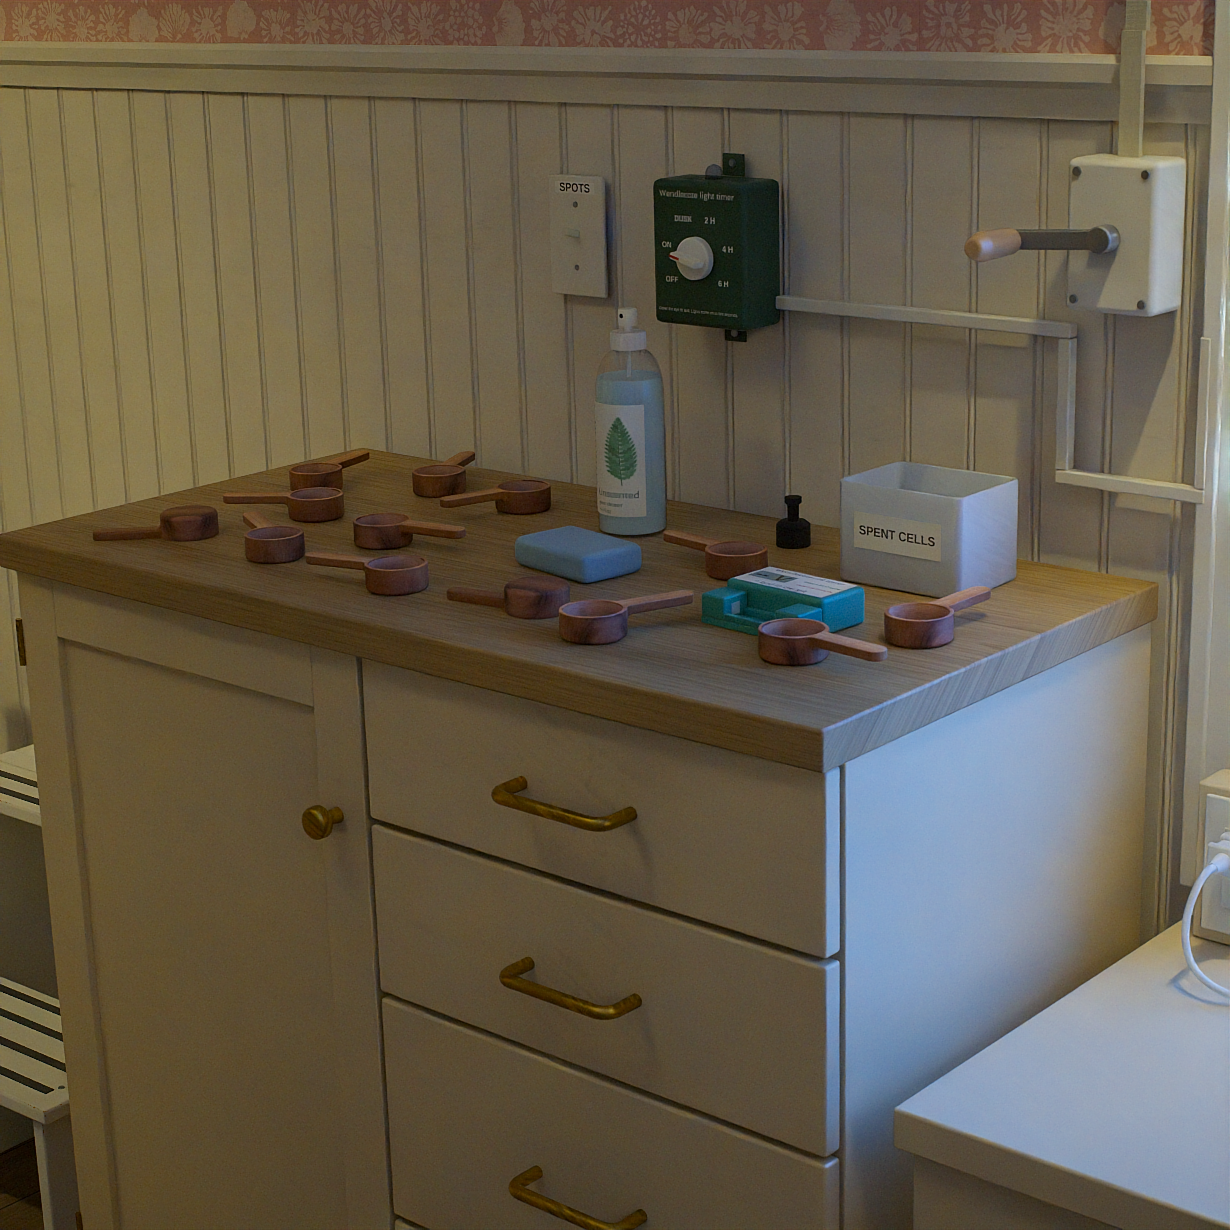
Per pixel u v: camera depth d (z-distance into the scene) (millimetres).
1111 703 1912
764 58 2079
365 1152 2056
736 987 1721
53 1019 2652
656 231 2144
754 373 2187
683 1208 1810
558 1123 1883
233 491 2339
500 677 1791
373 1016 2006
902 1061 1756
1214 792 1890
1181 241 1856
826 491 2163
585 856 1794
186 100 2627
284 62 2485
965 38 1965
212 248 2654
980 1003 1830
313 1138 2115
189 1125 2241
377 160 2452
